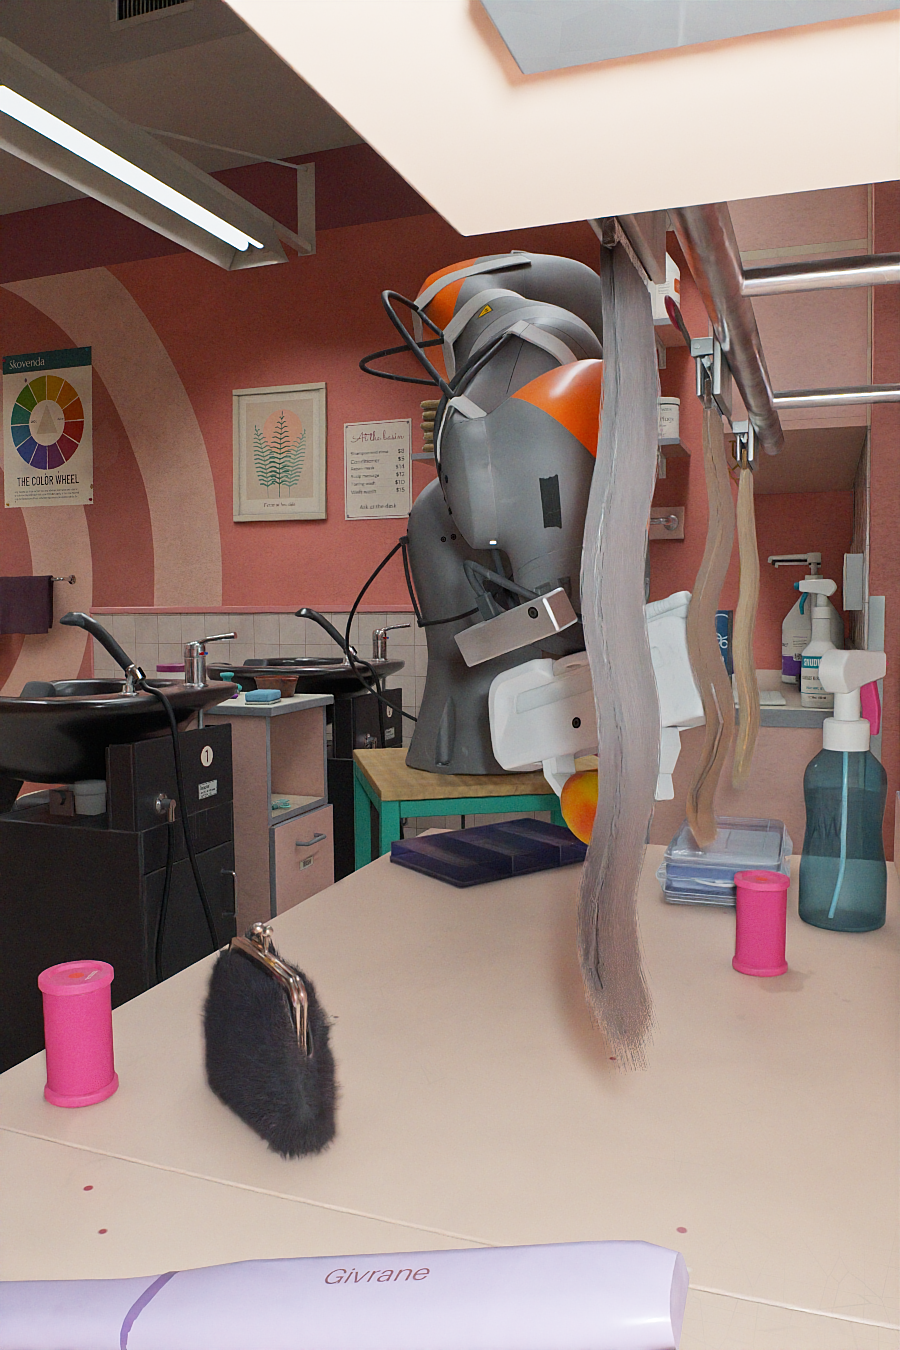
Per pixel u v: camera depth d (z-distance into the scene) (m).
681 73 0.126
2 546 4.105
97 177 2.627
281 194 3.550
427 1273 0.239
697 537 3.127
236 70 2.931
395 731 3.202
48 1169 0.437
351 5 0.111
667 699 0.666
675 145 0.147
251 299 3.620
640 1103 0.496
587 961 0.339
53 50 2.959
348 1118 0.484
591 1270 0.224
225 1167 0.440
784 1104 0.492
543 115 0.137
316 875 2.696
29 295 3.973
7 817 2.147
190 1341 0.244
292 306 3.564
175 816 2.113
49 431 3.979
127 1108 0.493
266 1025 0.453
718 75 0.126
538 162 0.153
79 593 3.981
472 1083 0.519
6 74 2.082
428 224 3.365
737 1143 0.457
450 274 1.038
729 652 2.382
